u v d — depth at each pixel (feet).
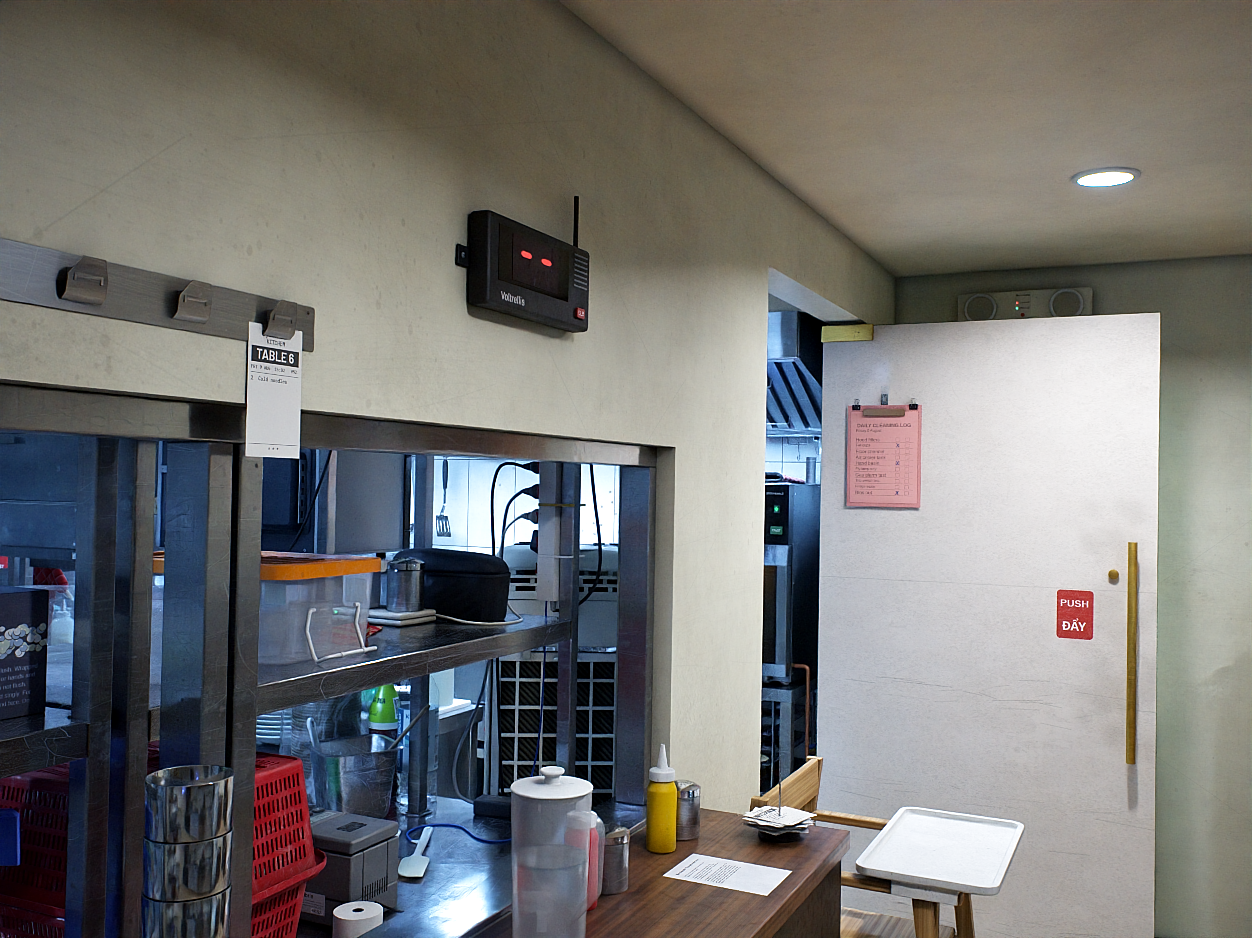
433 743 7.919
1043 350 10.863
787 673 12.046
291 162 4.016
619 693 7.207
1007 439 10.988
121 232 3.367
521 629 6.596
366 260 4.396
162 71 3.499
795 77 6.769
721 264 7.913
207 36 3.661
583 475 16.042
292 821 5.265
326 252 4.187
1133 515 10.490
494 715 8.166
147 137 3.450
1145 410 10.466
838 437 11.713
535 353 5.584
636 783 7.141
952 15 5.854
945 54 6.375
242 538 3.992
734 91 7.026
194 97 3.614
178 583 3.895
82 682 3.947
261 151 3.882
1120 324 10.575
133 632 4.093
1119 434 10.557
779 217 9.089
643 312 6.737
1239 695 11.445
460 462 16.953
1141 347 10.493
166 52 3.512
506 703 8.214
